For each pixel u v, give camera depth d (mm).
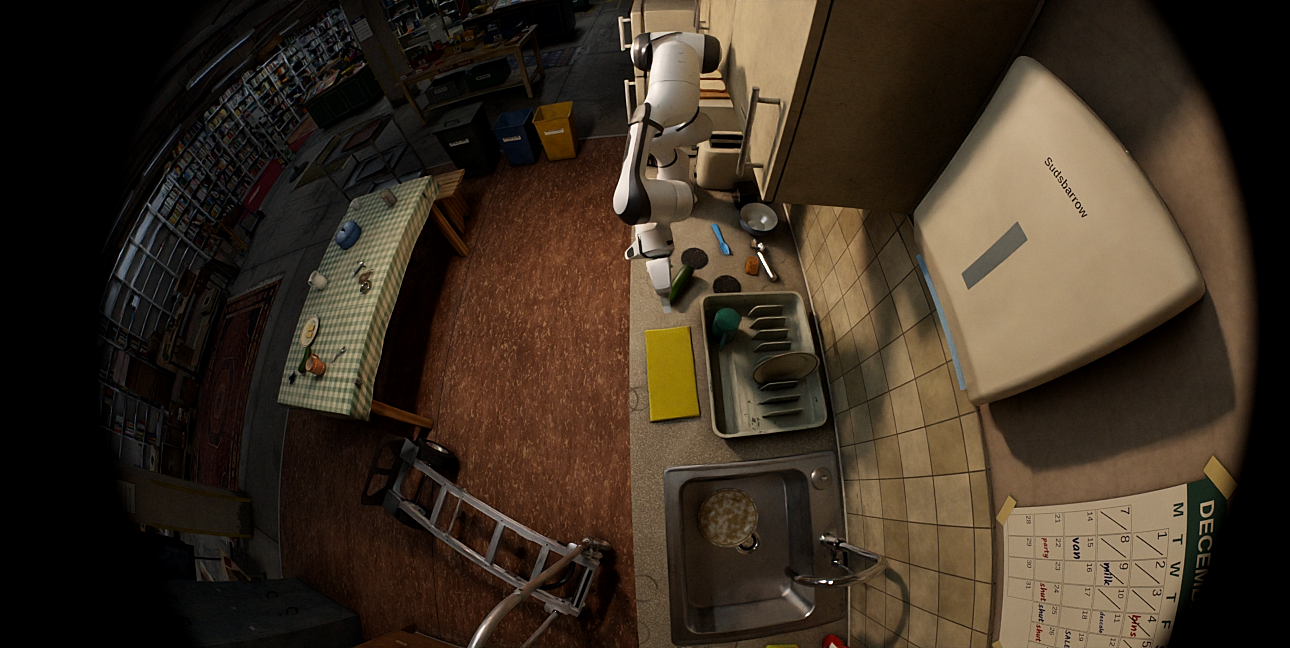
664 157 1002
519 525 1355
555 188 2558
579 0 4793
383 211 1539
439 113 3341
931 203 360
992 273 272
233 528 928
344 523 1408
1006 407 346
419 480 1610
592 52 3859
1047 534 219
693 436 920
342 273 1355
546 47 4094
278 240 2567
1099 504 152
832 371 956
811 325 1063
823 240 970
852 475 806
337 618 945
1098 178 116
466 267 2241
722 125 1237
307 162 3348
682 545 848
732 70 641
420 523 1277
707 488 1013
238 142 2686
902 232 589
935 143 393
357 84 3383
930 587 421
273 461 1480
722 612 801
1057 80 125
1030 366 222
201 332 1704
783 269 1151
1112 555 106
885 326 680
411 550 1417
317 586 1134
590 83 3374
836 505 828
